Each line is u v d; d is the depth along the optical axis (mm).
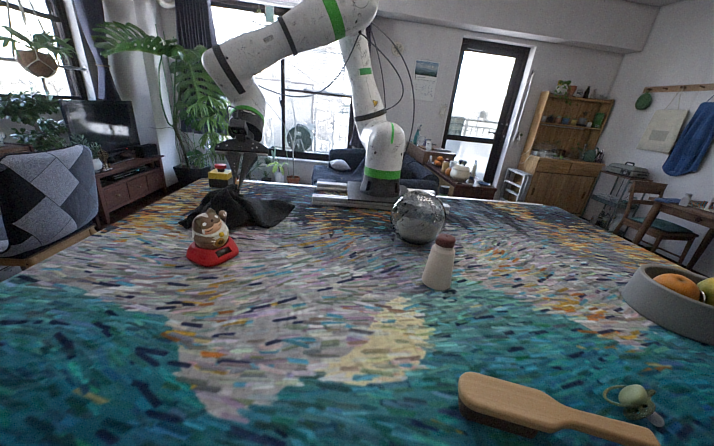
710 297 540
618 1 3085
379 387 369
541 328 510
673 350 493
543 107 3540
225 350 396
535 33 3143
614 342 496
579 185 3777
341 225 845
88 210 1465
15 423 289
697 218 2088
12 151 1686
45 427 288
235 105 875
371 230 834
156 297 480
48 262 536
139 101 2924
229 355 390
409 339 452
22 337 382
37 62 2054
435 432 324
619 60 3537
